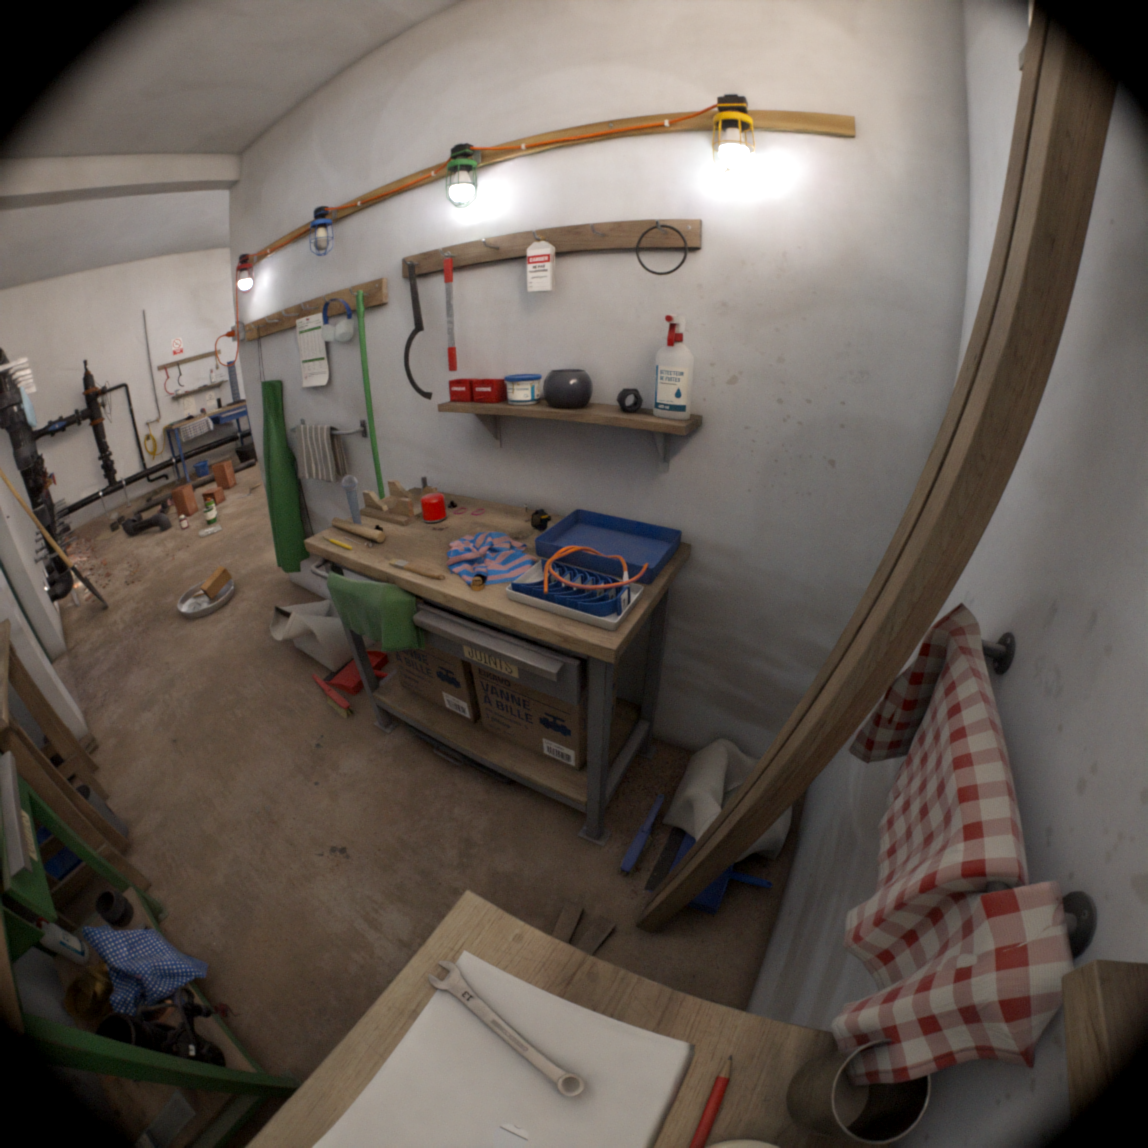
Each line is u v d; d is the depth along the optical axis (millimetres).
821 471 961
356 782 1400
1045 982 111
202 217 2961
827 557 1044
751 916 1026
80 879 635
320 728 1594
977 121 373
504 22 645
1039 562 356
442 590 986
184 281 4002
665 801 1390
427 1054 240
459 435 1403
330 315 1393
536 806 1375
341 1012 735
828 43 444
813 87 526
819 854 911
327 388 1604
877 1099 165
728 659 1320
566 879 1156
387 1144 157
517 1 594
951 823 267
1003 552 454
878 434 859
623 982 313
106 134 582
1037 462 376
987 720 298
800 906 856
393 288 1246
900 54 389
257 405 1925
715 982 870
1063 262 175
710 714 1450
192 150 980
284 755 1456
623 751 1359
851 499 954
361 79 861
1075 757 220
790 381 903
